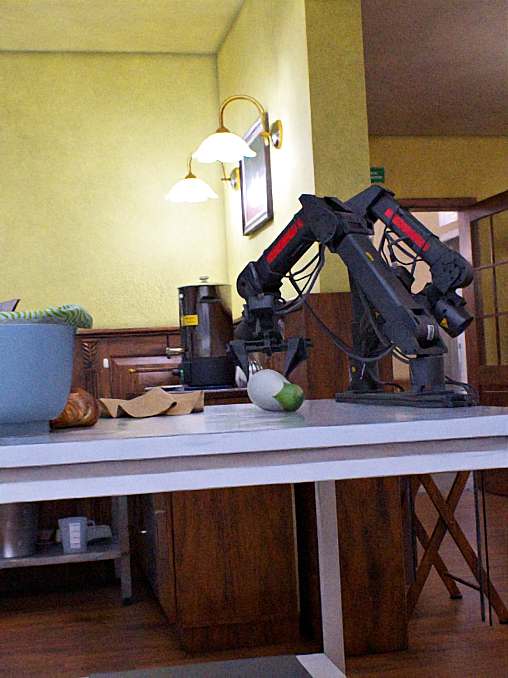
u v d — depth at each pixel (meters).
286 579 3.574
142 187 5.002
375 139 7.616
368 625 3.386
